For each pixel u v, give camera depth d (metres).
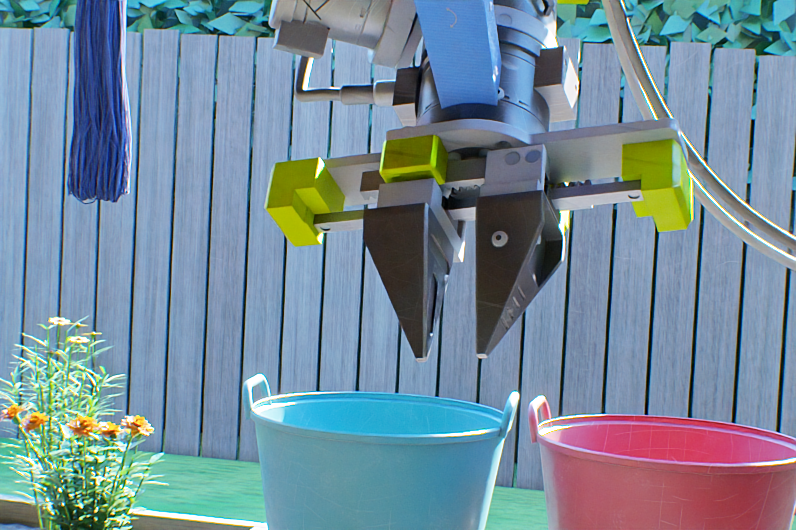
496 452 2.238
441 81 0.573
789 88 5.067
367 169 0.600
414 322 0.547
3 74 5.755
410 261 0.555
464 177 0.576
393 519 2.135
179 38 5.597
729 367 5.158
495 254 0.544
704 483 2.008
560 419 2.324
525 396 5.332
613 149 0.572
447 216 0.582
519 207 0.546
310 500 2.155
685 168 0.568
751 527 2.046
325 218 0.602
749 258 5.125
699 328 5.176
